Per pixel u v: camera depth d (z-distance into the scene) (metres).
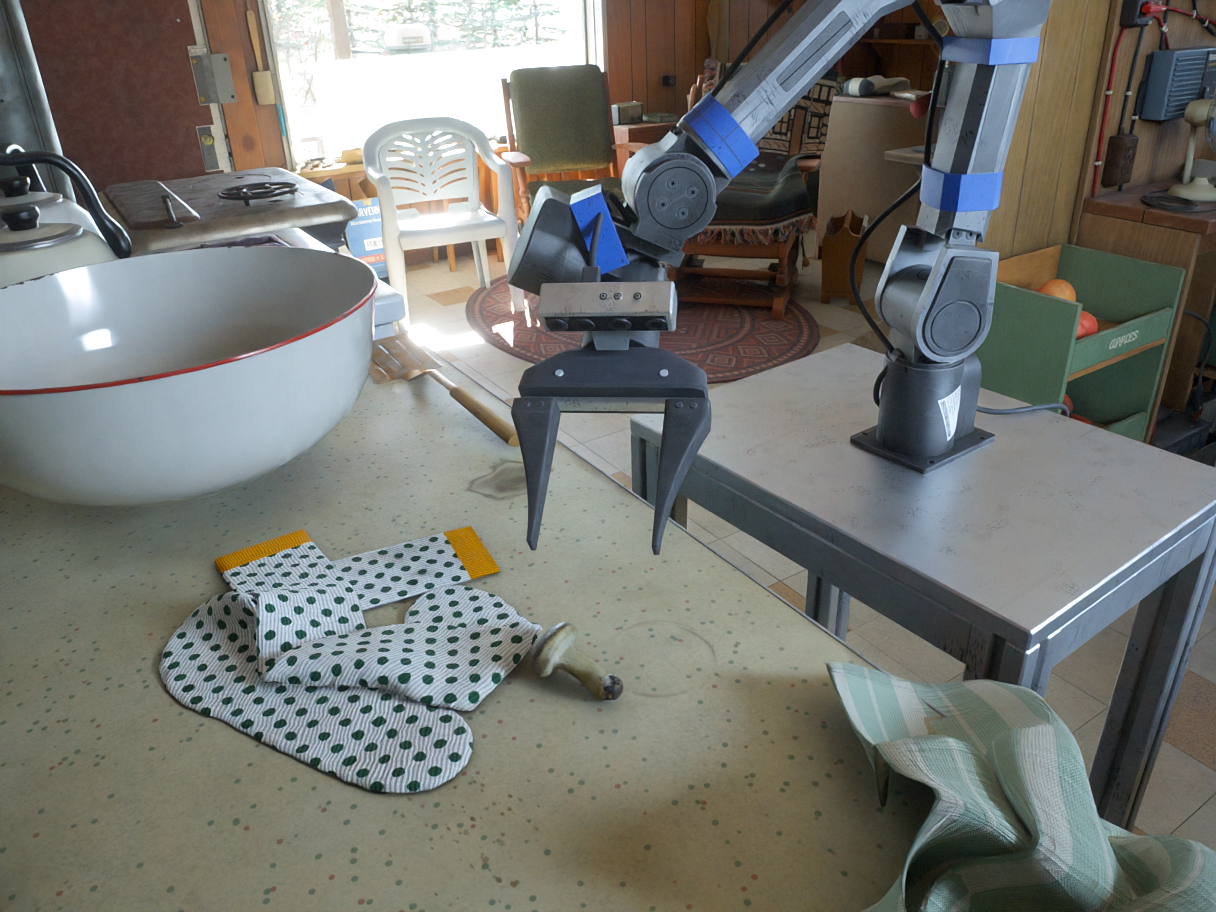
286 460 0.664
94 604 0.618
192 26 3.880
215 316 0.853
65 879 0.419
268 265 0.838
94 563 0.665
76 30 3.659
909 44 5.880
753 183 3.853
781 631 0.566
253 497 0.747
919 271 0.722
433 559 0.646
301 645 0.543
